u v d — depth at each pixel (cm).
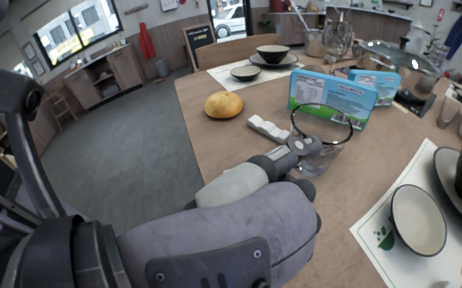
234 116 29.9
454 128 15.7
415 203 10.5
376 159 17.4
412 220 9.6
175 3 226.4
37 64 170.9
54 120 229.0
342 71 40.3
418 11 127.0
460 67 96.4
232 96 29.0
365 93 18.0
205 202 5.5
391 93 23.2
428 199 9.3
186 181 107.9
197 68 235.1
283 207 5.3
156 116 181.0
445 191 8.5
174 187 105.4
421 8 118.8
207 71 51.7
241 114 30.0
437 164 11.5
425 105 23.1
